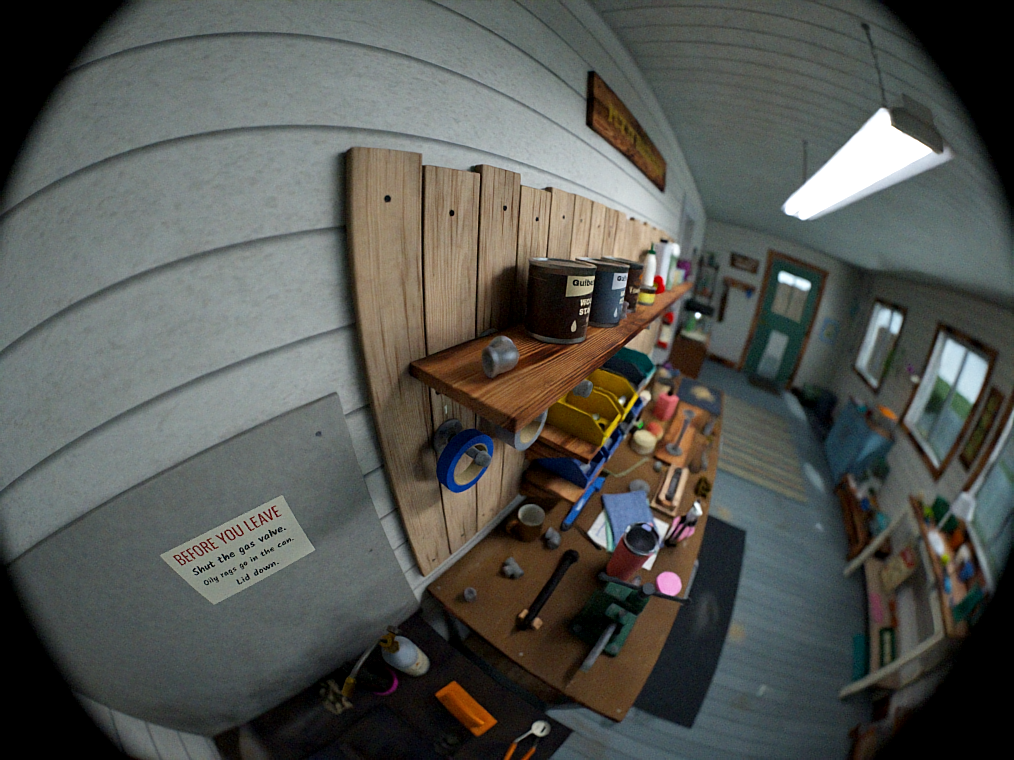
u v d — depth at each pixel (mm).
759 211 2120
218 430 219
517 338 479
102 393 101
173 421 174
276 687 295
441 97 272
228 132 128
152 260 122
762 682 624
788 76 292
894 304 1405
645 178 918
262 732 198
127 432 129
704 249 3950
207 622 192
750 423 2845
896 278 1335
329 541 368
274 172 184
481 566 736
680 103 773
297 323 267
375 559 463
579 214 593
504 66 306
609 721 702
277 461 277
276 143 171
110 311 98
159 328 146
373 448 407
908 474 851
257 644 265
